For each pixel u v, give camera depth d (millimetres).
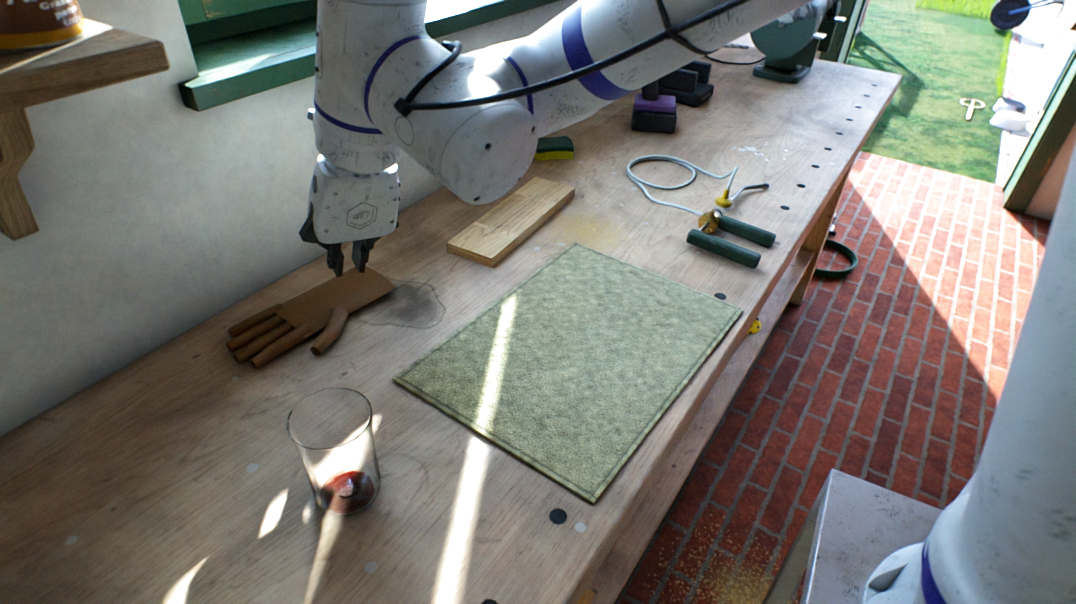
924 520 784
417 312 913
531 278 982
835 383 2089
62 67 468
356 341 858
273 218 924
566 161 1346
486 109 519
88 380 776
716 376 863
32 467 675
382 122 571
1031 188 3031
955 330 2337
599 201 1203
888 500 807
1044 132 2902
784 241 1104
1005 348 2260
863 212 3066
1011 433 327
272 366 814
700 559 1565
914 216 3050
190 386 781
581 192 1232
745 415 1962
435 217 1137
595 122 1533
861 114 1639
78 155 675
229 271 893
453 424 744
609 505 660
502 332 876
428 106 505
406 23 562
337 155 653
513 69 577
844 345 2248
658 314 919
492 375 806
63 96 477
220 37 887
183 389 776
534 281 976
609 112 1591
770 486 1748
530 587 586
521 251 1053
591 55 554
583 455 707
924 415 1982
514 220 1100
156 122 732
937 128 4024
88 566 587
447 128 523
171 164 766
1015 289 2568
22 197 608
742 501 1706
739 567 1551
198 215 821
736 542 1606
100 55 488
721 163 1362
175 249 811
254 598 569
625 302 939
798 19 1683
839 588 709
